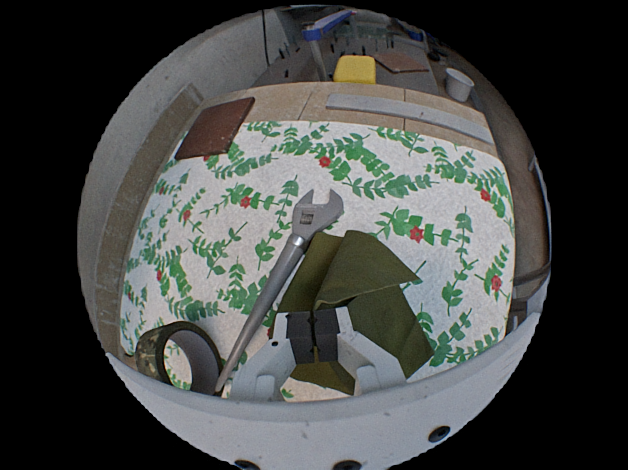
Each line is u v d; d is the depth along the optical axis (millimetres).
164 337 157
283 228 257
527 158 951
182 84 360
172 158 366
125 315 284
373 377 50
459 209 217
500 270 181
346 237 193
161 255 292
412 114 264
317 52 308
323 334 72
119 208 296
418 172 242
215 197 298
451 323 184
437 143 248
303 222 241
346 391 185
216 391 182
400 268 139
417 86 418
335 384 189
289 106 330
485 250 194
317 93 328
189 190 318
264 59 620
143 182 345
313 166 274
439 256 209
